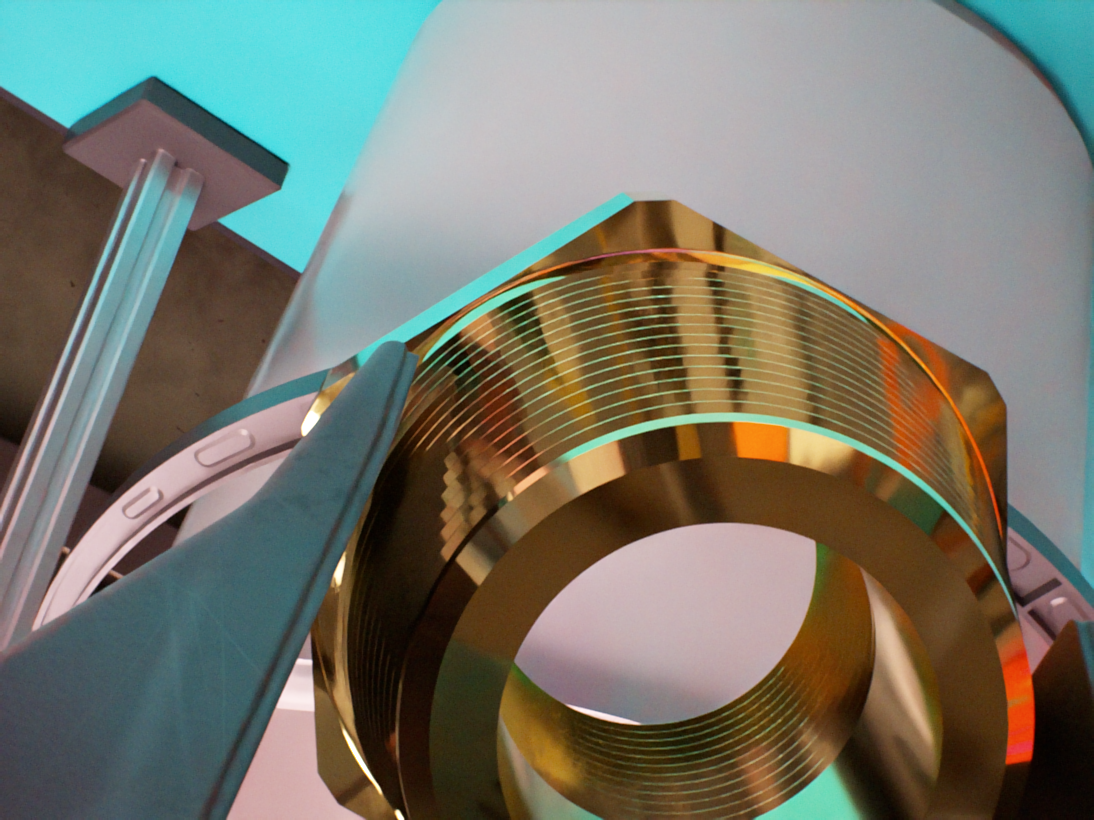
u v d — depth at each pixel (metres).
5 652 0.111
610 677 0.433
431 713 0.139
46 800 0.103
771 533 0.456
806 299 0.170
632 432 0.138
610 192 0.502
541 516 0.137
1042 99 0.562
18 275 2.099
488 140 0.528
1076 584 0.468
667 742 0.188
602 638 0.437
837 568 0.180
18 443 2.065
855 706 0.168
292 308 0.556
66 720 0.109
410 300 0.505
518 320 0.166
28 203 2.121
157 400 2.177
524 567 0.137
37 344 2.098
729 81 0.518
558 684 0.432
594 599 0.442
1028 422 0.516
